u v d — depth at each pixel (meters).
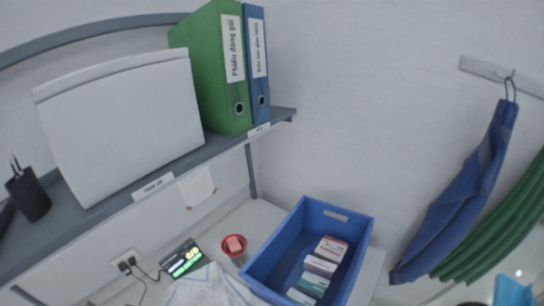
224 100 0.368
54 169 0.229
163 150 0.300
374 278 0.487
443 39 0.287
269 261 0.533
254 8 0.344
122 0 0.279
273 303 0.433
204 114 0.444
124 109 0.221
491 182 0.202
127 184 0.246
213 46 0.322
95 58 0.288
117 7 0.278
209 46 0.330
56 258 0.191
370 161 0.608
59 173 0.242
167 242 0.617
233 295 0.488
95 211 0.183
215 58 0.333
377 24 0.400
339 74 0.556
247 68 0.395
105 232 0.356
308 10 0.509
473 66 0.248
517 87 0.154
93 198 0.189
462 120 0.332
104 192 0.208
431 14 0.276
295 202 0.973
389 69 0.442
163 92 0.273
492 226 0.229
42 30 0.122
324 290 0.454
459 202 0.313
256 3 0.610
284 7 0.553
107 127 0.201
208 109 0.422
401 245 0.623
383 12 0.368
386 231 0.658
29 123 0.159
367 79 0.503
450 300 0.588
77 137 0.159
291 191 0.956
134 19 0.308
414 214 0.543
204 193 0.689
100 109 0.185
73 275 0.227
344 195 0.744
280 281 0.542
